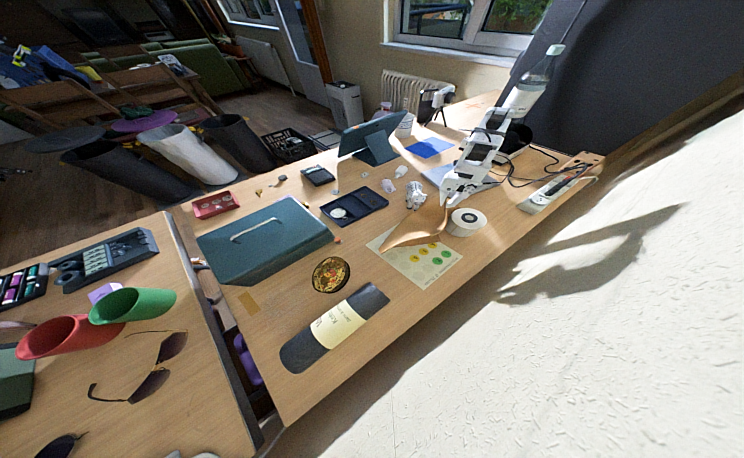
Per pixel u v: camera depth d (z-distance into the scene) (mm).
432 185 599
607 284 186
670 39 398
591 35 461
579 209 541
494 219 506
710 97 706
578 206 585
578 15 450
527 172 620
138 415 296
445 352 277
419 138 781
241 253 376
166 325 375
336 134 2186
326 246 474
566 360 141
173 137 1233
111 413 298
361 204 556
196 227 530
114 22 3174
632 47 434
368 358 329
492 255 441
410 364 319
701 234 167
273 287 414
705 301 116
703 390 84
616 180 572
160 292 382
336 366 324
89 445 278
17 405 295
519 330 210
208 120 1424
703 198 212
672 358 102
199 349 347
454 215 441
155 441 278
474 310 354
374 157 656
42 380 328
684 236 178
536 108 634
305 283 417
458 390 186
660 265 165
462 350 251
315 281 375
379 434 204
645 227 235
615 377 111
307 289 409
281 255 383
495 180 583
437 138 774
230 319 886
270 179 651
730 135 324
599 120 552
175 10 3617
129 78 1199
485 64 1106
